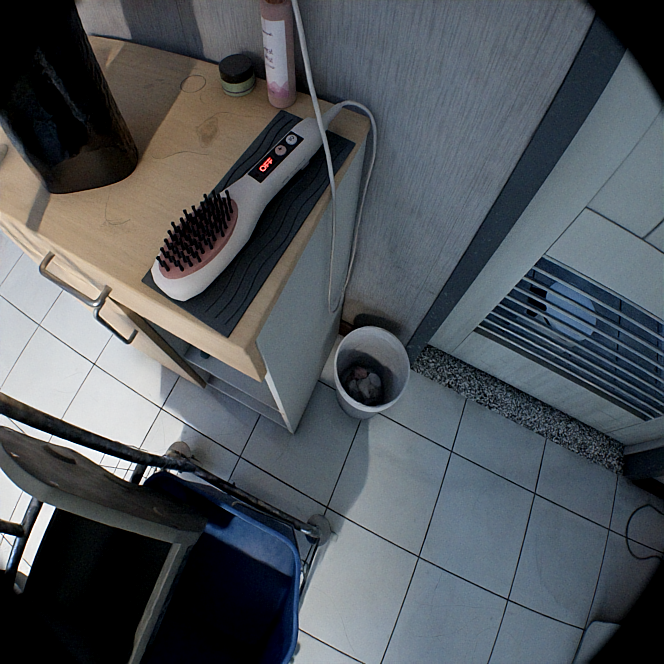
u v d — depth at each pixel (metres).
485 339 0.997
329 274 0.597
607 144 0.445
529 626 0.892
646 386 1.167
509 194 0.494
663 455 0.901
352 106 0.507
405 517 0.996
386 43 0.410
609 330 1.242
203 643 0.684
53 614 0.429
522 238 0.659
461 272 0.678
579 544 0.974
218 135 0.464
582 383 0.950
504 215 0.527
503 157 0.459
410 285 0.802
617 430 1.029
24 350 1.121
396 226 0.670
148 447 1.034
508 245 0.690
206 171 0.440
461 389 1.136
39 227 0.403
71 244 0.395
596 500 1.021
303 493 1.009
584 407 1.023
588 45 0.298
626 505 1.015
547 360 0.933
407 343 1.041
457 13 0.346
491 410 1.118
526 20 0.318
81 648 0.399
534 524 0.995
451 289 0.735
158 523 0.440
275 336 0.460
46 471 0.374
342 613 0.901
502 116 0.416
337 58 0.455
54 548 0.483
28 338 1.137
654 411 0.891
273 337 0.453
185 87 0.502
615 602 0.904
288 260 0.397
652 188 0.455
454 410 1.113
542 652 0.862
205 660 0.628
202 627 0.746
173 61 0.527
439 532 0.984
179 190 0.428
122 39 0.575
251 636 0.776
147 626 0.431
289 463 1.037
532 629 0.888
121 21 0.539
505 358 1.025
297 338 0.593
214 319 0.365
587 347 0.830
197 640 0.684
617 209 0.516
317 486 1.018
